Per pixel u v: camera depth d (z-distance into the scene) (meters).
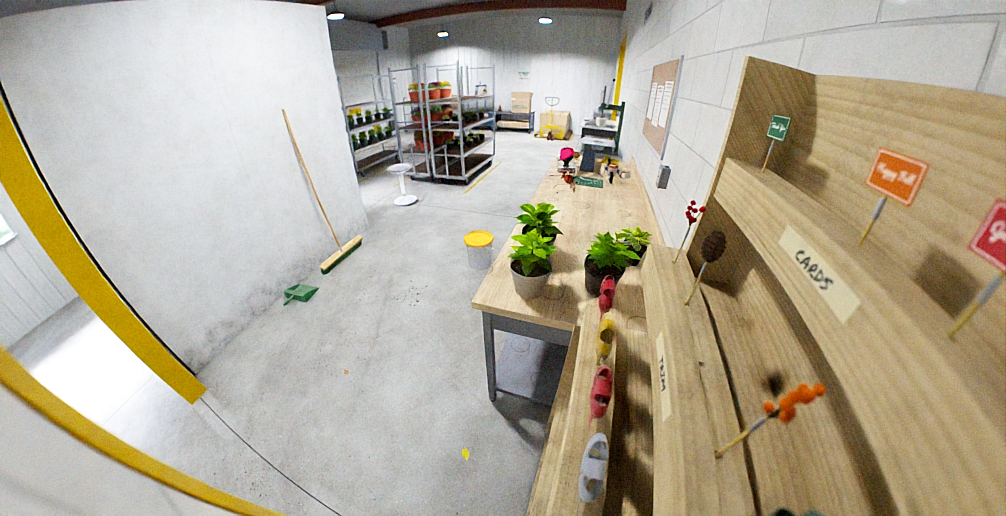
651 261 0.612
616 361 0.731
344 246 2.793
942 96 0.122
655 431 0.363
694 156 1.019
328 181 2.614
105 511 0.052
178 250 1.359
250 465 1.112
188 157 1.316
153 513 0.083
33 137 0.455
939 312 0.114
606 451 0.370
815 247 0.236
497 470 1.262
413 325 2.087
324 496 1.070
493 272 1.224
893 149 0.199
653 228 1.489
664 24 1.594
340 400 1.536
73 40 0.489
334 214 2.785
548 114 7.402
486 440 1.397
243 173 1.743
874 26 0.196
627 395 0.644
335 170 2.670
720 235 0.387
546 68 7.691
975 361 0.071
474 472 1.251
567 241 1.438
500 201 3.987
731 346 0.473
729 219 0.552
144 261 1.144
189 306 1.466
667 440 0.315
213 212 1.572
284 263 2.276
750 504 0.204
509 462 1.297
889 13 0.166
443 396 1.614
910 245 0.178
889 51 0.184
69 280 0.649
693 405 0.315
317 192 2.509
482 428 1.454
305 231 2.457
